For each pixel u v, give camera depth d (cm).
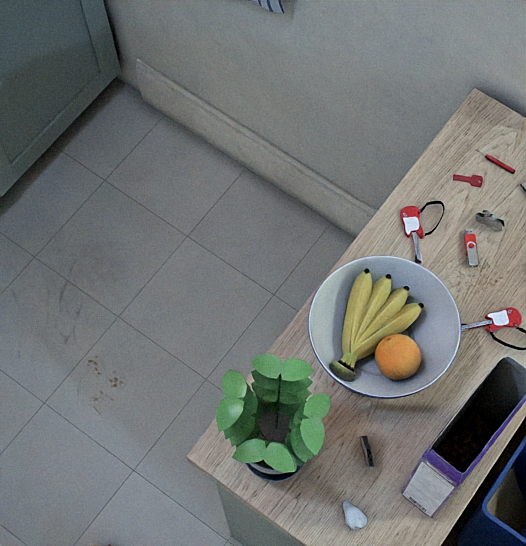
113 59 276.7
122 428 254.9
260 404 146.4
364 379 162.7
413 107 209.8
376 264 164.6
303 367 139.6
